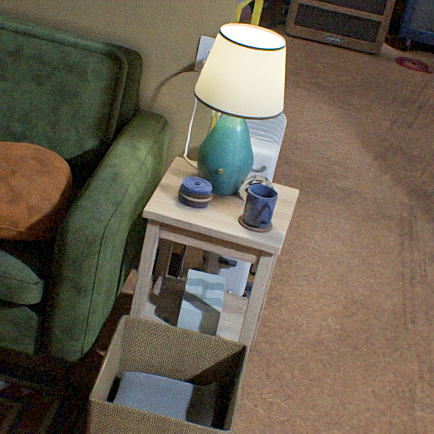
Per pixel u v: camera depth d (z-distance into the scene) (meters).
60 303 2.786
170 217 2.884
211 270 3.488
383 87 5.870
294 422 3.138
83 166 3.236
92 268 2.732
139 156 3.088
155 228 2.924
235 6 3.296
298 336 3.541
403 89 5.907
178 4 3.281
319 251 4.083
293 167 4.710
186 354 2.979
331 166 4.801
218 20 3.282
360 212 4.450
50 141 3.214
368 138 5.179
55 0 3.341
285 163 4.730
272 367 3.358
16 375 3.064
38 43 3.168
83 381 3.109
